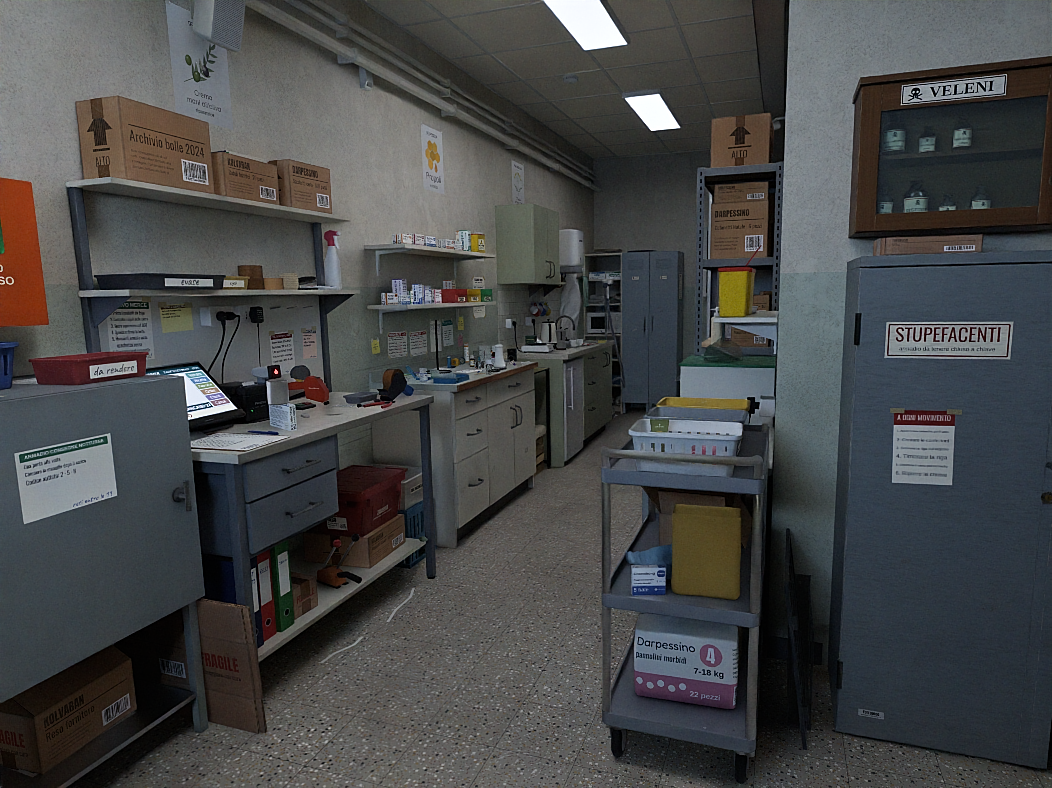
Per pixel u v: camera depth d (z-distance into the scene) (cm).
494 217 527.8
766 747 204.8
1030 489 183.0
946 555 192.2
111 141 211.1
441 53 435.0
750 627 177.3
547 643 268.1
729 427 194.8
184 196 235.6
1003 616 189.6
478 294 451.2
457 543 378.0
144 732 196.9
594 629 278.6
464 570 340.7
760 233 365.5
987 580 189.7
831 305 230.8
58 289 212.1
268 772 197.8
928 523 192.6
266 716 224.4
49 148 208.0
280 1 299.6
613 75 485.6
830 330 232.1
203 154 239.6
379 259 376.1
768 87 426.0
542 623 284.4
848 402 206.3
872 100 199.3
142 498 189.0
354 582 280.5
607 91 523.9
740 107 576.4
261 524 216.8
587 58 449.5
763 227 364.5
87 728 189.9
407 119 402.7
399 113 394.2
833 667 224.5
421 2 359.3
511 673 247.3
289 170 282.9
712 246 375.1
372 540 295.5
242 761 202.7
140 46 236.0
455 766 199.0
